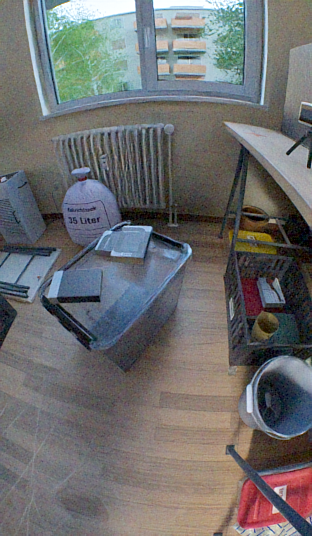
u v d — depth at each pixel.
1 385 0.744
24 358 0.849
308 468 0.349
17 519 0.318
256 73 0.715
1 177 1.172
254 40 0.549
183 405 0.698
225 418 0.642
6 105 0.921
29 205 1.327
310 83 0.395
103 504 0.431
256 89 0.791
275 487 0.340
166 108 0.938
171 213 1.400
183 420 0.657
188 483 0.484
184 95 0.924
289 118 0.622
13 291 1.116
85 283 0.607
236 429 0.605
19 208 1.226
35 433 0.612
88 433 0.632
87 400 0.726
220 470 0.503
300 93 0.480
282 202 1.224
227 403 0.682
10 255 1.362
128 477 0.513
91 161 1.258
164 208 1.367
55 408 0.696
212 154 1.104
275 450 0.512
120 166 1.218
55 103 1.019
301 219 1.244
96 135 1.066
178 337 0.903
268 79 0.672
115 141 1.134
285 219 1.078
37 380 0.777
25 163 1.293
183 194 1.357
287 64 0.563
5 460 0.504
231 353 0.782
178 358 0.836
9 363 0.826
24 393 0.730
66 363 0.838
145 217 1.545
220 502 0.412
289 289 0.904
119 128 0.988
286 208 1.249
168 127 0.891
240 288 0.776
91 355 0.864
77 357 0.858
